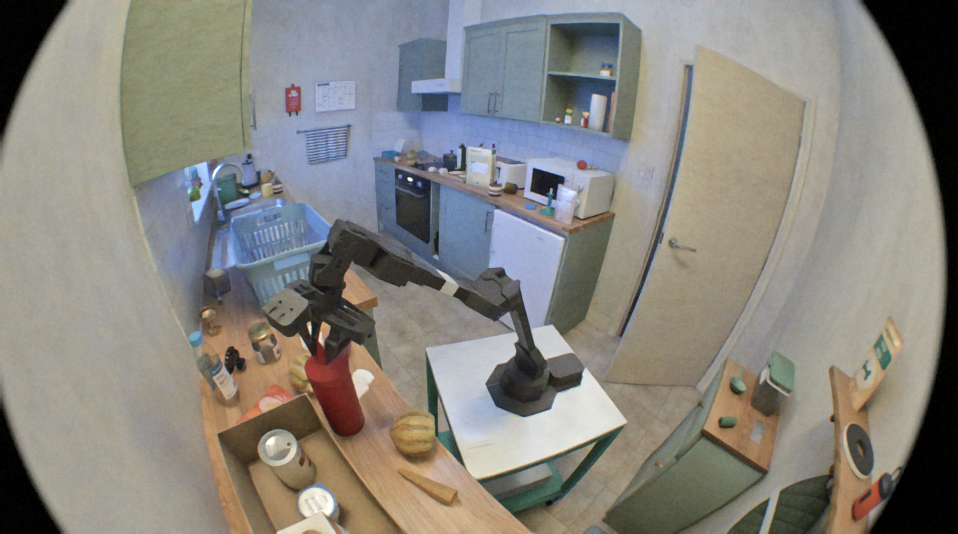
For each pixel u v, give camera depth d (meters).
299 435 0.508
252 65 1.906
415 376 1.824
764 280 1.208
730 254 1.237
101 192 0.244
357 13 2.237
